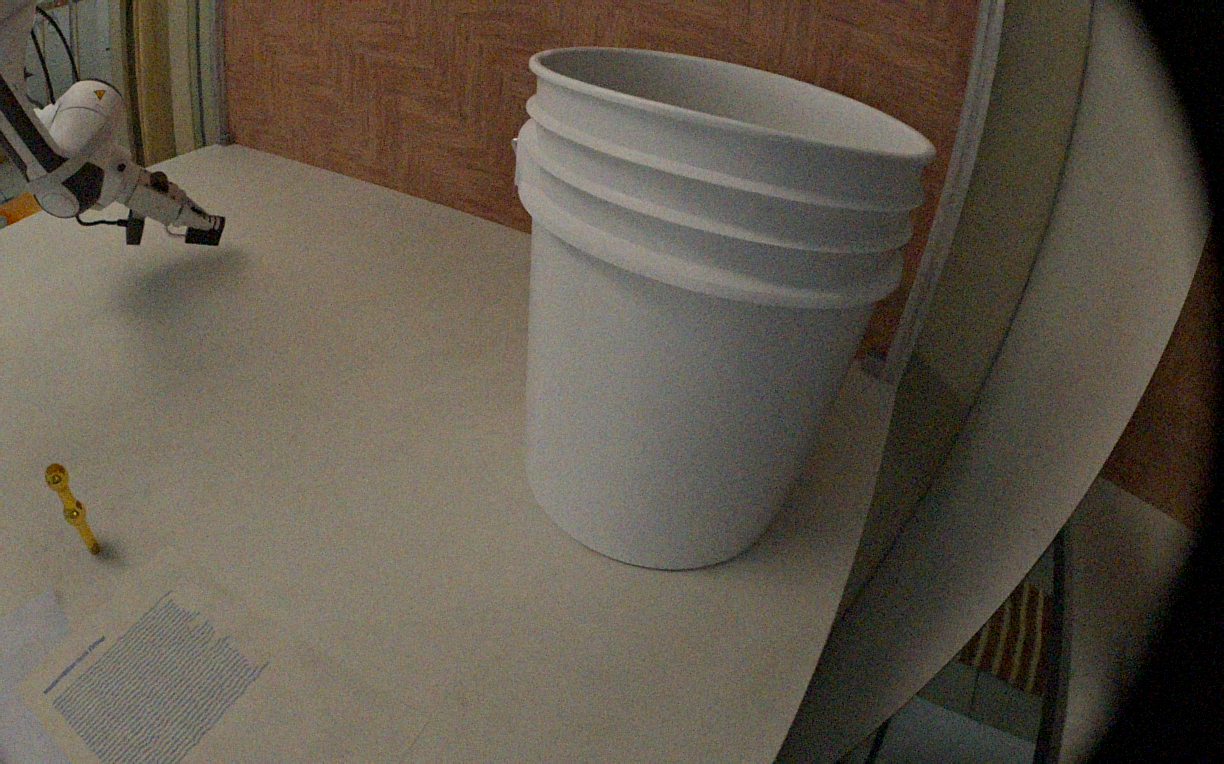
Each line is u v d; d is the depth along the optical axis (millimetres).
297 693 382
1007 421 626
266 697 374
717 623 463
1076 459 369
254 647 408
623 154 335
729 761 358
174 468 550
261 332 760
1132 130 358
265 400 652
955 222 627
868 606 980
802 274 341
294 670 398
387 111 1120
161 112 2324
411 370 720
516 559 512
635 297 380
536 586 490
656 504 462
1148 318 291
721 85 544
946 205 627
